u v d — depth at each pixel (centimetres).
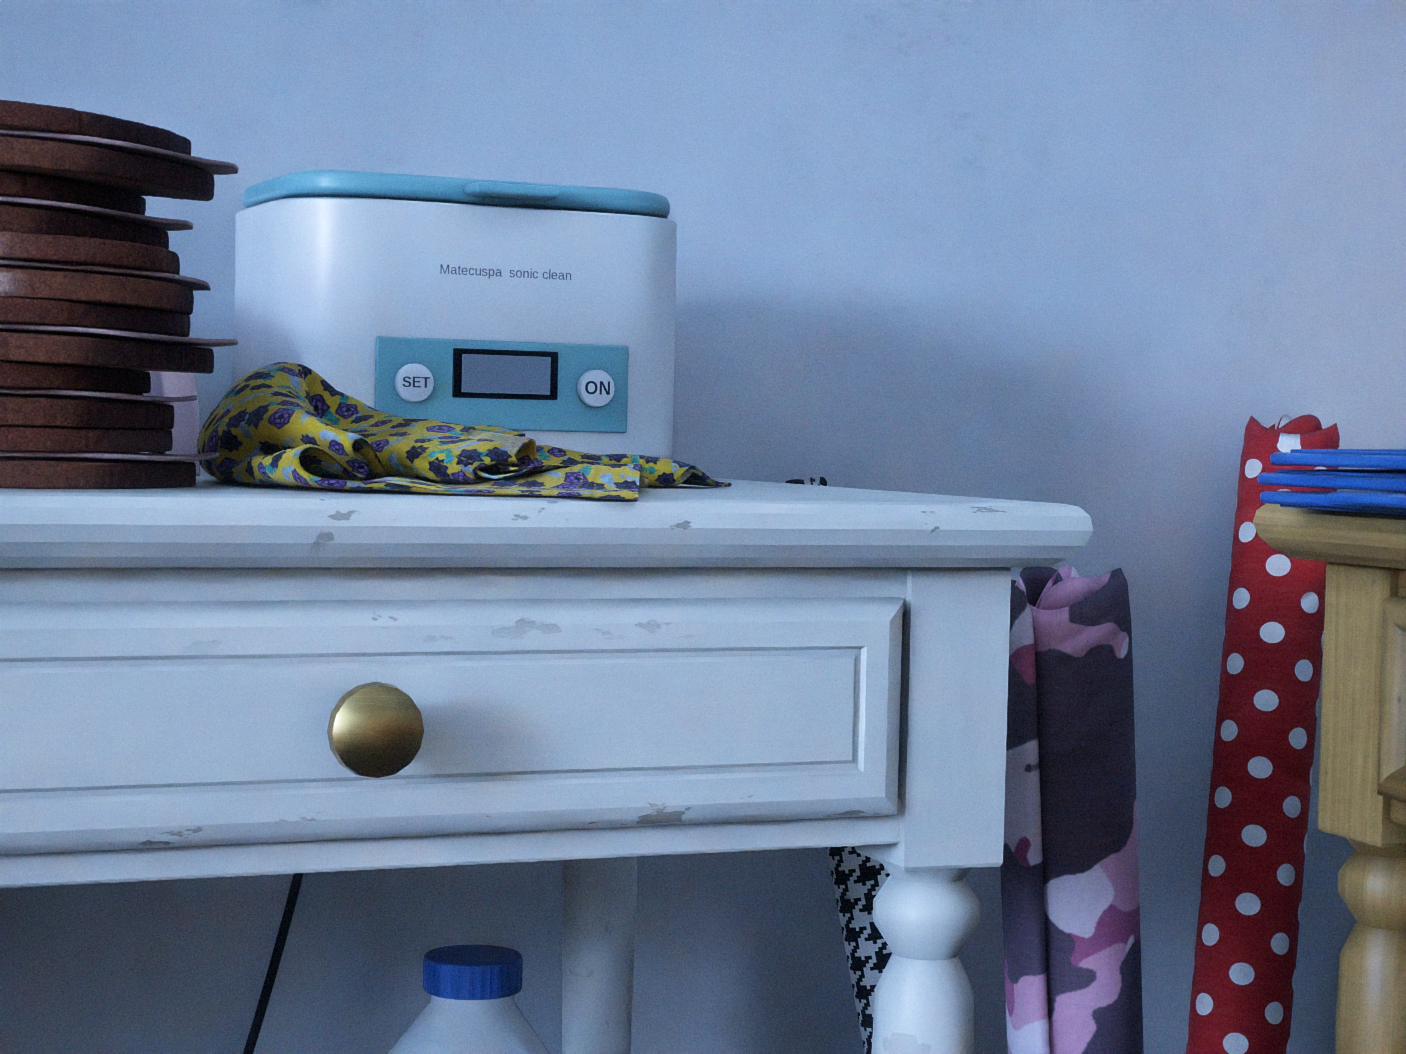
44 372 79.7
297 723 81.1
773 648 87.6
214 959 129.8
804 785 88.3
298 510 79.3
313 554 80.0
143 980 128.4
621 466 89.0
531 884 136.3
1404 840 99.3
